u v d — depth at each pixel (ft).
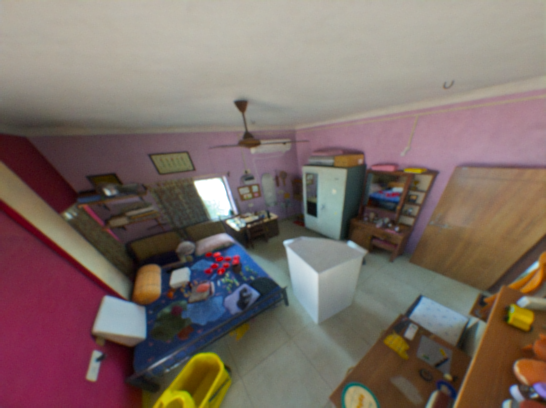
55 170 6.794
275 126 11.170
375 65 2.943
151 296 6.409
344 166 8.759
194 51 2.122
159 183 8.780
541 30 2.239
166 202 9.412
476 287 7.508
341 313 6.932
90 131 6.918
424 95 5.568
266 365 5.474
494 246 6.447
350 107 6.706
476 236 6.711
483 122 5.650
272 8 1.544
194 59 2.308
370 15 1.727
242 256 8.958
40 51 1.900
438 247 7.928
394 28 1.965
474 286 7.549
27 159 5.580
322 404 4.576
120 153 7.727
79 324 4.143
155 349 5.005
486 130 5.675
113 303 5.417
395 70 3.238
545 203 5.140
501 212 5.909
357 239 10.592
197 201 10.375
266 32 1.867
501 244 6.277
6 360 2.637
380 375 3.412
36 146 6.378
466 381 1.610
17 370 2.692
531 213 5.426
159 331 5.428
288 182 14.047
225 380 4.605
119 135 7.467
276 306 7.358
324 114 7.989
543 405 1.285
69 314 4.037
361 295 7.658
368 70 3.140
